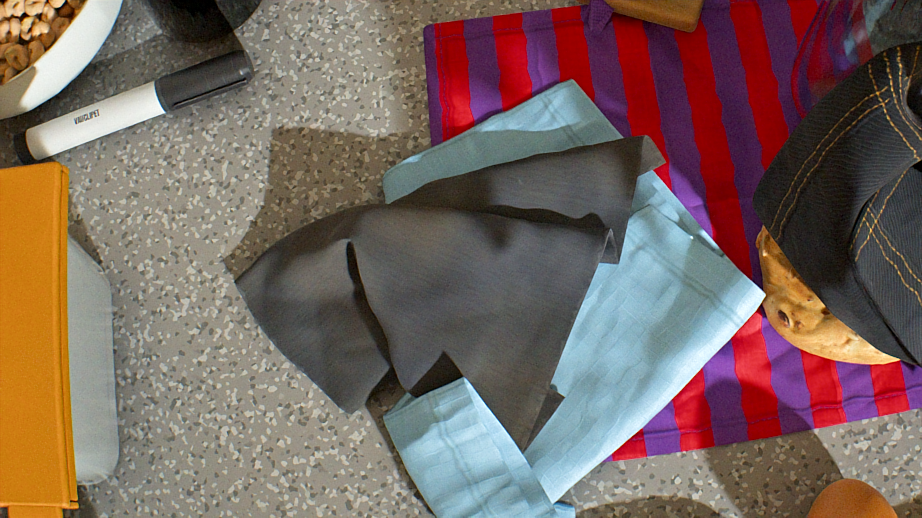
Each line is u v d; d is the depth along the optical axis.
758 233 0.456
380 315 0.411
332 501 0.399
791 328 0.419
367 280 0.412
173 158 0.465
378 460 0.408
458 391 0.394
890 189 0.393
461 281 0.424
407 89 0.484
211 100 0.479
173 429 0.409
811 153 0.379
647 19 0.493
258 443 0.409
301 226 0.453
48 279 0.346
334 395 0.416
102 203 0.454
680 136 0.475
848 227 0.369
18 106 0.447
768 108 0.482
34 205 0.359
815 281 0.386
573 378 0.419
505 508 0.380
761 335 0.436
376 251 0.418
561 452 0.400
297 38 0.494
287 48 0.492
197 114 0.475
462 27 0.498
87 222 0.449
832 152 0.369
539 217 0.448
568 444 0.402
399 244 0.425
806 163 0.381
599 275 0.440
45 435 0.320
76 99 0.477
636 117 0.479
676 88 0.485
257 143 0.470
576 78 0.487
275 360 0.425
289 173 0.464
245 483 0.400
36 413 0.323
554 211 0.450
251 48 0.491
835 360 0.431
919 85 0.388
